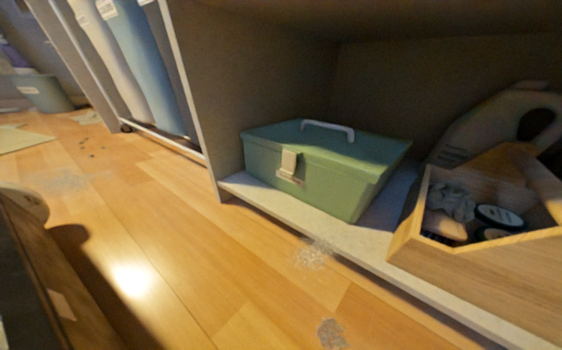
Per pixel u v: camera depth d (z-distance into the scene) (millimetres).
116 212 443
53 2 628
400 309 277
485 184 342
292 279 313
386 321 263
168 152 764
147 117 804
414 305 283
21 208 308
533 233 149
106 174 595
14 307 137
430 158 450
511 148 290
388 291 300
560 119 317
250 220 432
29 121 1107
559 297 157
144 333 243
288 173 324
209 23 269
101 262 329
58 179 561
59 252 274
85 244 361
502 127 344
